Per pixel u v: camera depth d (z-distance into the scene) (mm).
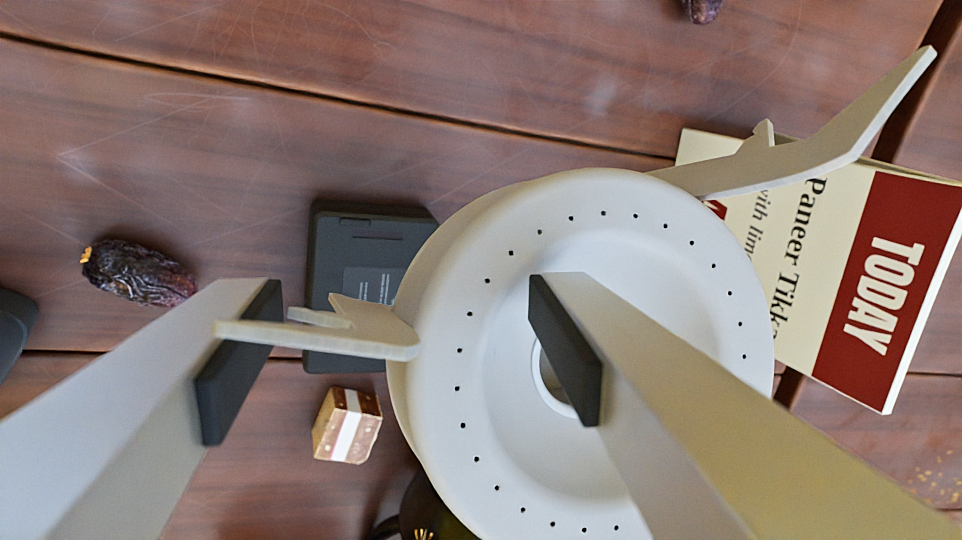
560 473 101
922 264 244
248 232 290
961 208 231
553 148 321
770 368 107
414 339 72
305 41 268
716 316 104
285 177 286
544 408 105
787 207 291
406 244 290
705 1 296
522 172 321
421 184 307
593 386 64
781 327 300
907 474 532
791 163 89
